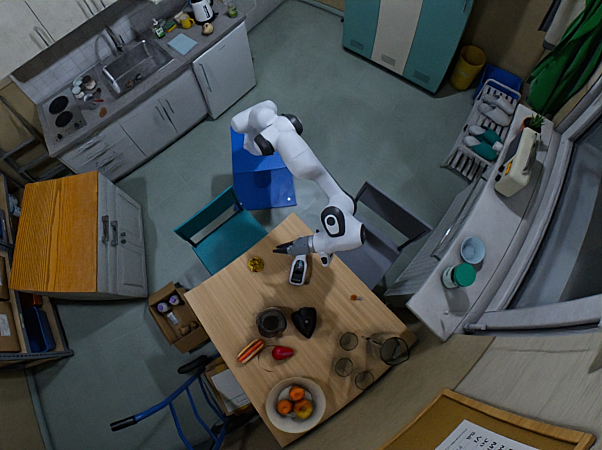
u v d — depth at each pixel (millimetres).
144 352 1176
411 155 1276
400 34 1514
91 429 799
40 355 1093
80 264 1248
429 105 1400
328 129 1810
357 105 1796
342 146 1649
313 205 1472
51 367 1225
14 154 2514
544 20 538
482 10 1059
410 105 1506
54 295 1359
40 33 1816
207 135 2366
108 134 2029
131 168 2409
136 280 1478
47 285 1200
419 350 300
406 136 1384
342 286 675
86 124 1934
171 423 740
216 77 2179
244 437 474
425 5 1227
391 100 1637
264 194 1713
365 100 1780
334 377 419
